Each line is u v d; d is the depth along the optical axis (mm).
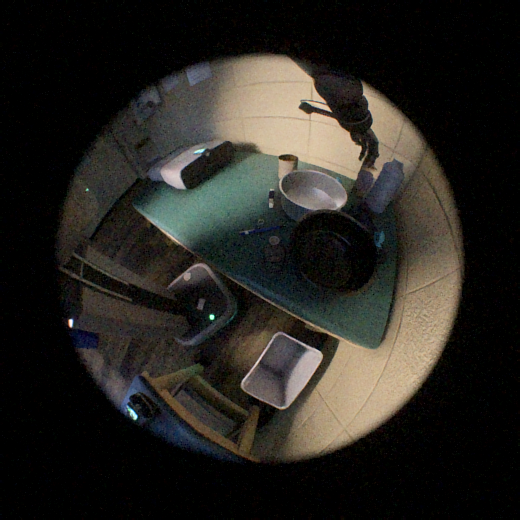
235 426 390
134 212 1678
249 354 762
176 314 582
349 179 498
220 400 459
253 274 350
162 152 1119
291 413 380
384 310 261
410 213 315
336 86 59
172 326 481
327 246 359
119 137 1167
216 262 382
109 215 1982
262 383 510
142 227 1438
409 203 325
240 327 846
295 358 668
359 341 248
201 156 496
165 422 162
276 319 848
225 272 397
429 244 192
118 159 1524
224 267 372
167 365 731
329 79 54
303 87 266
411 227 300
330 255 347
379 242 330
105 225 1819
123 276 367
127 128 1208
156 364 729
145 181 2234
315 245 365
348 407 183
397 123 174
